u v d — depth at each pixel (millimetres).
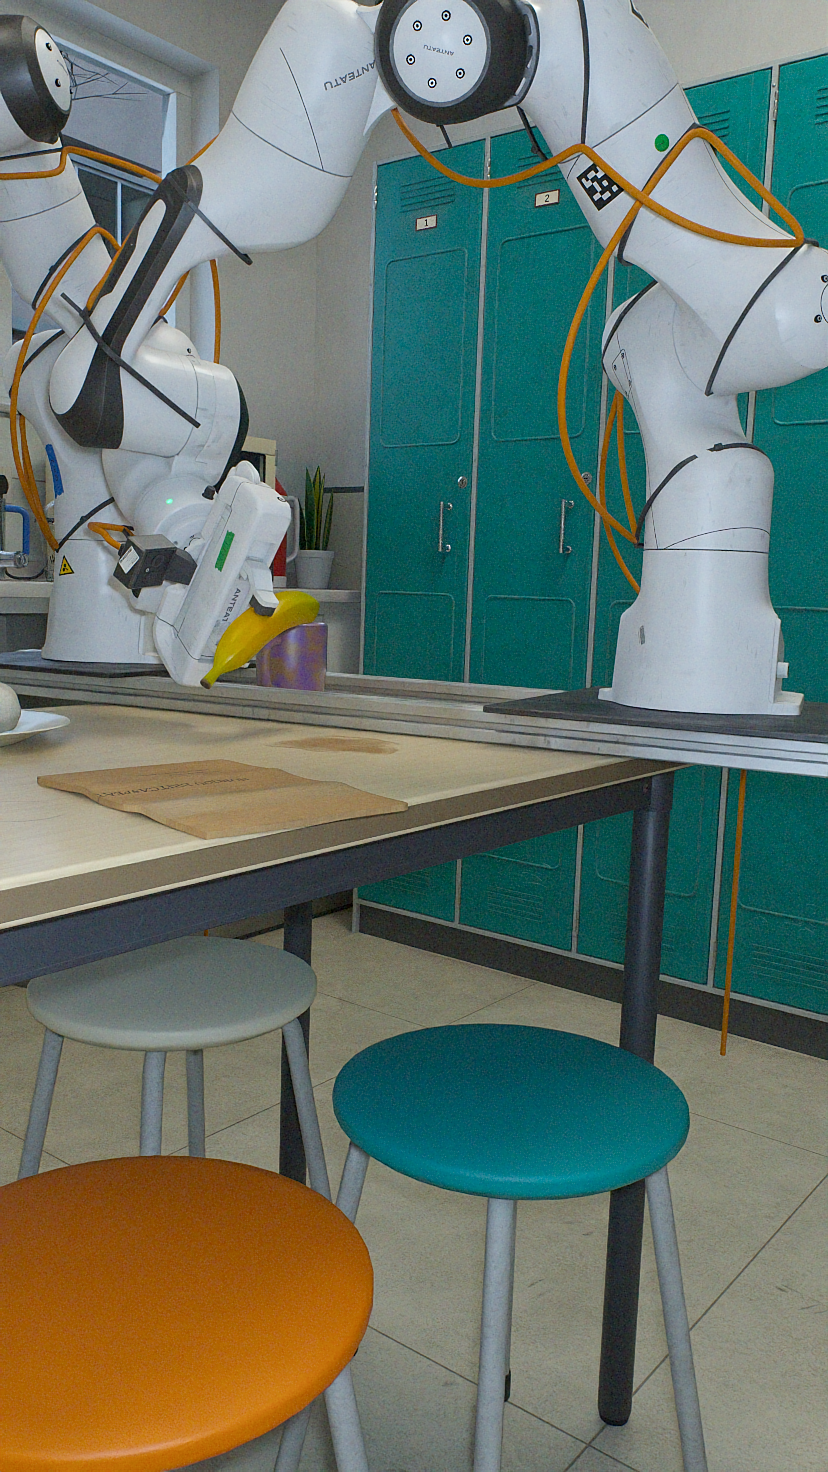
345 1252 751
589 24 867
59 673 1248
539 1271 1509
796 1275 1520
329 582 3597
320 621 2878
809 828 2199
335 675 1366
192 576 1044
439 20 821
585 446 2418
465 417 2595
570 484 2448
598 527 2416
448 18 819
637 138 898
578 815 1024
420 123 3240
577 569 2455
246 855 642
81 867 558
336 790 744
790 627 2188
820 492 2132
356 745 994
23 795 723
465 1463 1174
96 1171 841
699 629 1005
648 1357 1347
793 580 2176
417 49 831
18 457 1203
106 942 626
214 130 3176
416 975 2638
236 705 1169
